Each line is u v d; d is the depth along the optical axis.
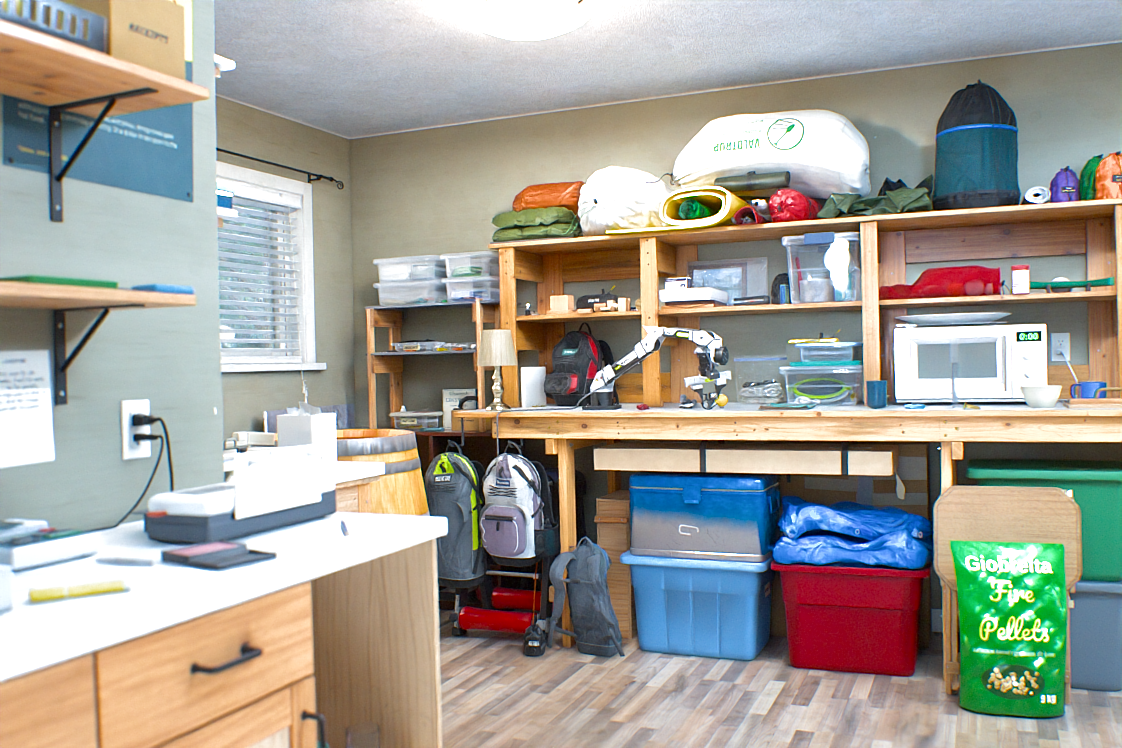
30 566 1.463
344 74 4.208
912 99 4.246
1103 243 3.949
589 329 4.647
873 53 4.074
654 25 3.687
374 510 3.378
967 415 3.472
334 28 3.629
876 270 3.923
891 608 3.633
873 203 4.006
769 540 3.943
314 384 5.068
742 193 4.409
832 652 3.736
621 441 4.799
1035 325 3.692
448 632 4.441
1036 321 4.072
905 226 4.115
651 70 4.264
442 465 4.161
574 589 4.049
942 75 4.196
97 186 1.885
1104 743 2.950
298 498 1.843
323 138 5.168
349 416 5.327
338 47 3.848
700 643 3.970
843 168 4.040
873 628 3.672
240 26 3.572
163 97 1.753
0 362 1.687
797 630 3.776
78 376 1.839
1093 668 3.411
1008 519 3.426
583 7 3.333
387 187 5.290
